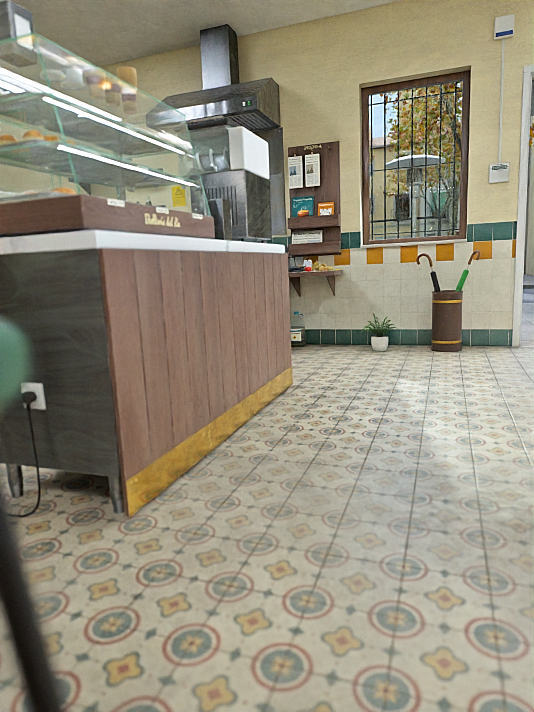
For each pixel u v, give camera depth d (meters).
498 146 4.071
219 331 2.171
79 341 1.513
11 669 1.007
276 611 1.141
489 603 1.135
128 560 1.370
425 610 1.122
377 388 3.095
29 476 1.978
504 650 0.998
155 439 1.703
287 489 1.759
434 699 0.894
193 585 1.248
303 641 1.046
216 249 2.175
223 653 1.024
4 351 0.287
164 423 1.756
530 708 0.868
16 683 0.972
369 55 4.278
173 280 1.798
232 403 2.318
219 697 0.919
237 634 1.075
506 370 3.417
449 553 1.334
